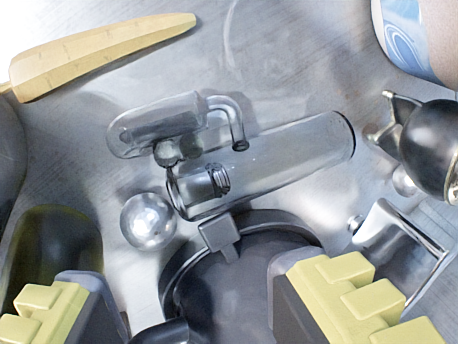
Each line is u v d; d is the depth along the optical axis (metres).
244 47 0.208
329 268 0.055
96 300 0.054
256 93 0.228
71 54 0.146
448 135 0.190
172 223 0.210
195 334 0.221
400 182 0.309
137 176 0.223
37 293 0.051
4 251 0.205
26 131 0.177
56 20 0.155
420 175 0.218
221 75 0.212
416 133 0.217
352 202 0.326
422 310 0.300
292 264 0.059
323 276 0.054
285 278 0.057
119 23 0.160
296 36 0.218
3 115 0.145
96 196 0.217
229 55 0.207
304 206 0.299
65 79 0.152
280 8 0.203
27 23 0.148
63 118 0.184
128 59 0.184
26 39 0.152
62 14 0.155
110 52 0.158
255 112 0.234
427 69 0.196
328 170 0.289
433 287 0.313
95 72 0.180
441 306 0.288
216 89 0.215
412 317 0.302
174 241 0.261
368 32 0.238
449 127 0.191
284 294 0.053
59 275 0.058
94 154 0.203
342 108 0.263
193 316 0.229
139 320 0.293
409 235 0.264
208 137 0.230
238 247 0.250
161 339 0.217
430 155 0.203
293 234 0.278
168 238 0.209
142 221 0.197
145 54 0.187
